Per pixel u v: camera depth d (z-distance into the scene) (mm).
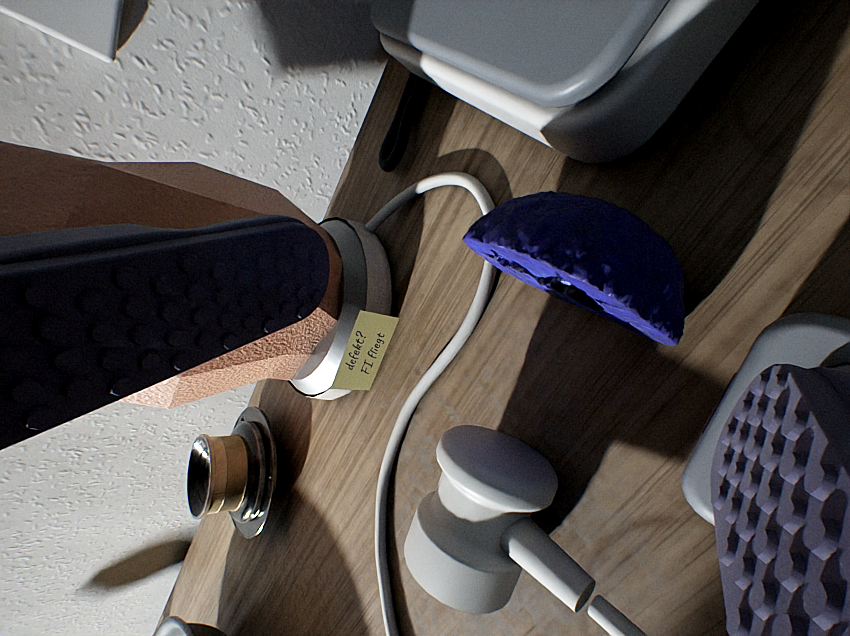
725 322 96
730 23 93
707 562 94
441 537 109
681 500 99
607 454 113
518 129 137
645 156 114
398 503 174
